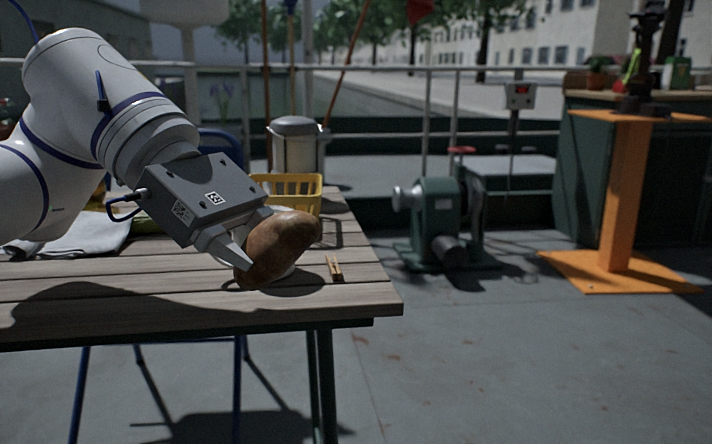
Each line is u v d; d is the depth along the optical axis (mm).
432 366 1805
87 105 538
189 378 1728
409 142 6111
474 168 4235
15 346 589
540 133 3256
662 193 2903
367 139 6078
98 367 1789
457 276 2566
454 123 3154
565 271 2617
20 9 552
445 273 2600
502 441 1458
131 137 530
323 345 714
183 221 504
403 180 4687
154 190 512
